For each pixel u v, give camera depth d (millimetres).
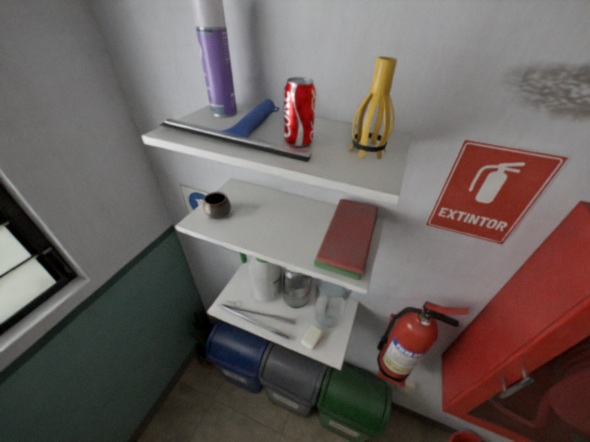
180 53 721
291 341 956
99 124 840
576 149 532
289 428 1527
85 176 842
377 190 439
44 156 729
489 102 538
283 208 813
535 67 482
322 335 964
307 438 1496
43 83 686
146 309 1252
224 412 1574
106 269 999
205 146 538
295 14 569
